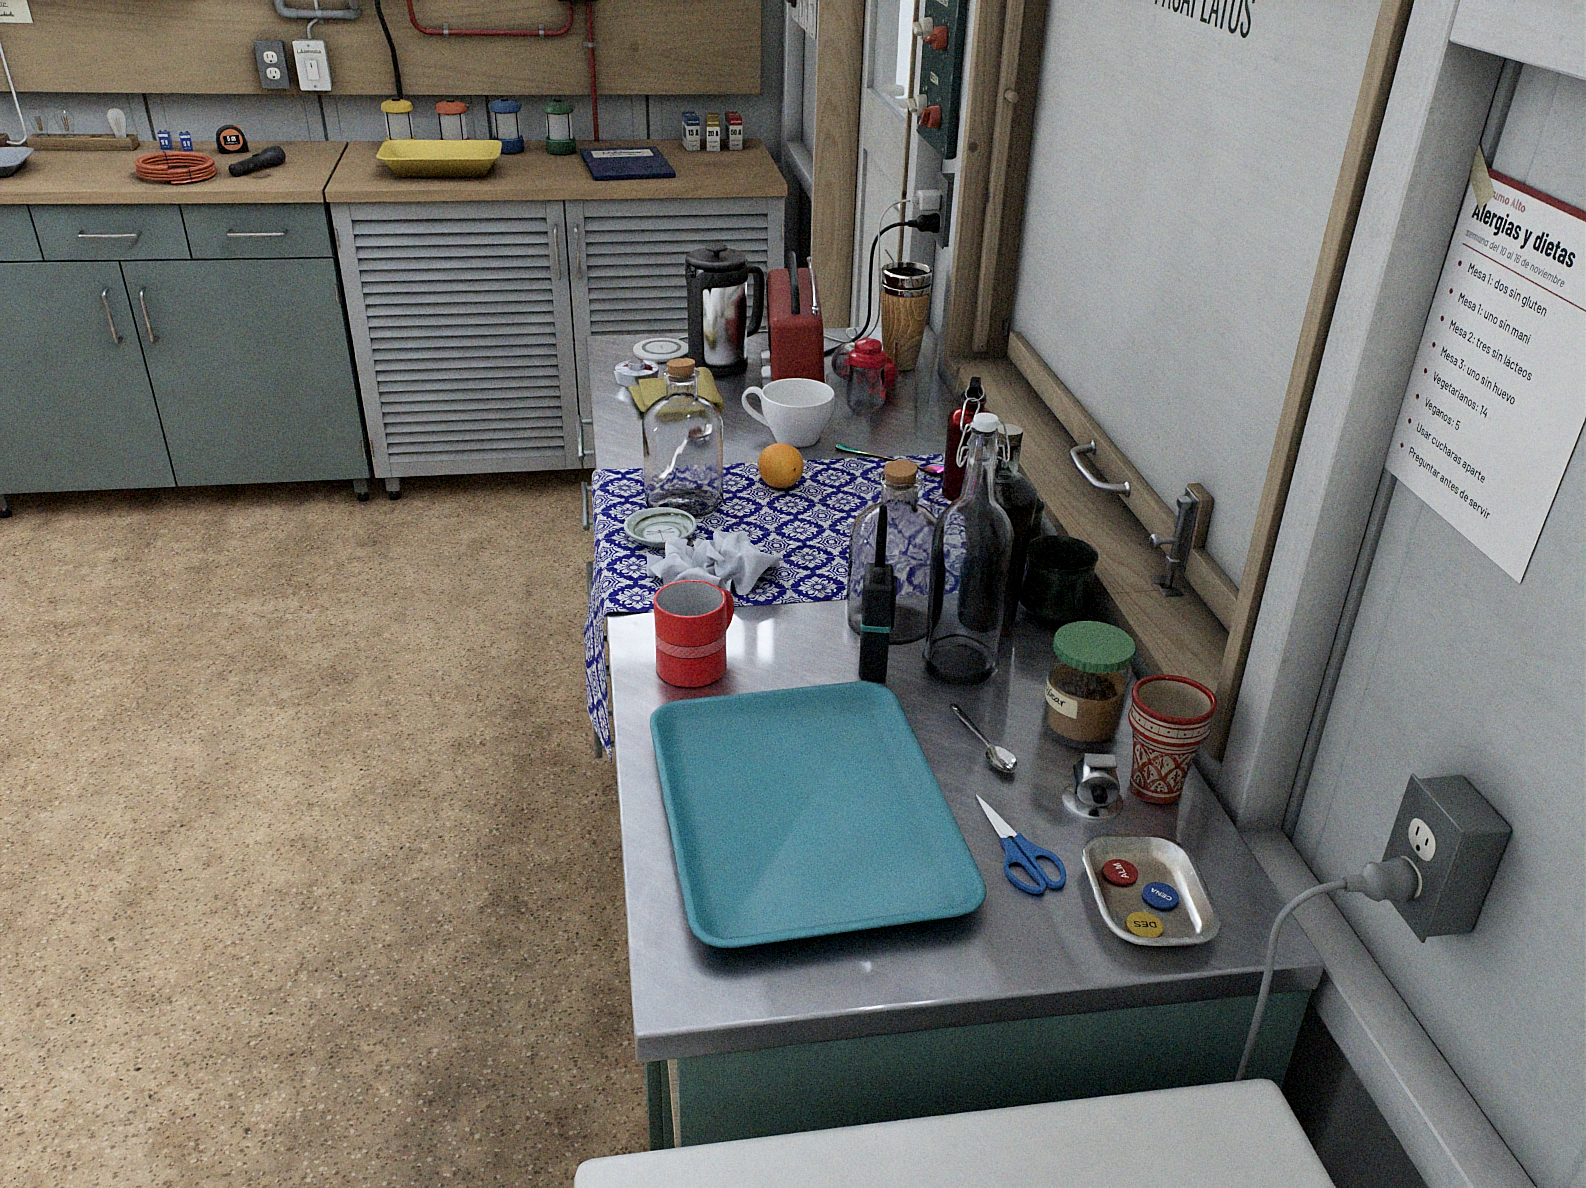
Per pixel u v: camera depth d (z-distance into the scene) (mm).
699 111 3854
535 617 3270
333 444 3619
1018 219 2140
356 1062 2136
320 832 2592
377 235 3361
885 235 3184
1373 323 1059
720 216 3471
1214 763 1371
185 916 2399
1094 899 1215
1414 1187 1165
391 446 3654
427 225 3364
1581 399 908
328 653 3116
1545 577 954
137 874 2487
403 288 3432
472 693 2993
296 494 3794
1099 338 1848
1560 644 943
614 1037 2187
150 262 3303
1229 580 1507
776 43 3791
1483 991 1053
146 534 3576
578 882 2489
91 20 3449
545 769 2770
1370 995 1161
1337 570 1183
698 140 3700
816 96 3285
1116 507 1794
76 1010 2218
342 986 2268
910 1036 1132
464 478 3906
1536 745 974
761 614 1617
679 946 1154
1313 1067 1317
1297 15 1307
